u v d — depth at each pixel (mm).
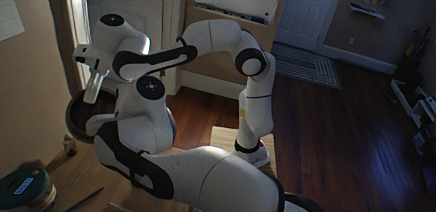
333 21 3808
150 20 1887
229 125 2220
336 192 1912
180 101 2279
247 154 1169
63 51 745
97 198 727
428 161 2528
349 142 2478
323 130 2530
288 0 3649
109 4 1825
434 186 2105
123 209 723
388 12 3722
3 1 516
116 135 433
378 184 2088
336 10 3719
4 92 567
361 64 4173
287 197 406
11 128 605
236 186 338
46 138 736
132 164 379
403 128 2953
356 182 2052
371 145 2525
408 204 1962
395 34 3908
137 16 1881
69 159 798
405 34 3905
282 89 2945
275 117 2495
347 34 3916
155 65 687
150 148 490
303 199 401
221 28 784
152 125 505
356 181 2062
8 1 526
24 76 613
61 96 775
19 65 592
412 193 2082
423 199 2046
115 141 420
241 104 1103
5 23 531
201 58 2332
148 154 403
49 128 742
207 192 345
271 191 344
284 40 3973
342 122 2730
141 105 502
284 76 3189
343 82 3516
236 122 2279
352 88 3444
